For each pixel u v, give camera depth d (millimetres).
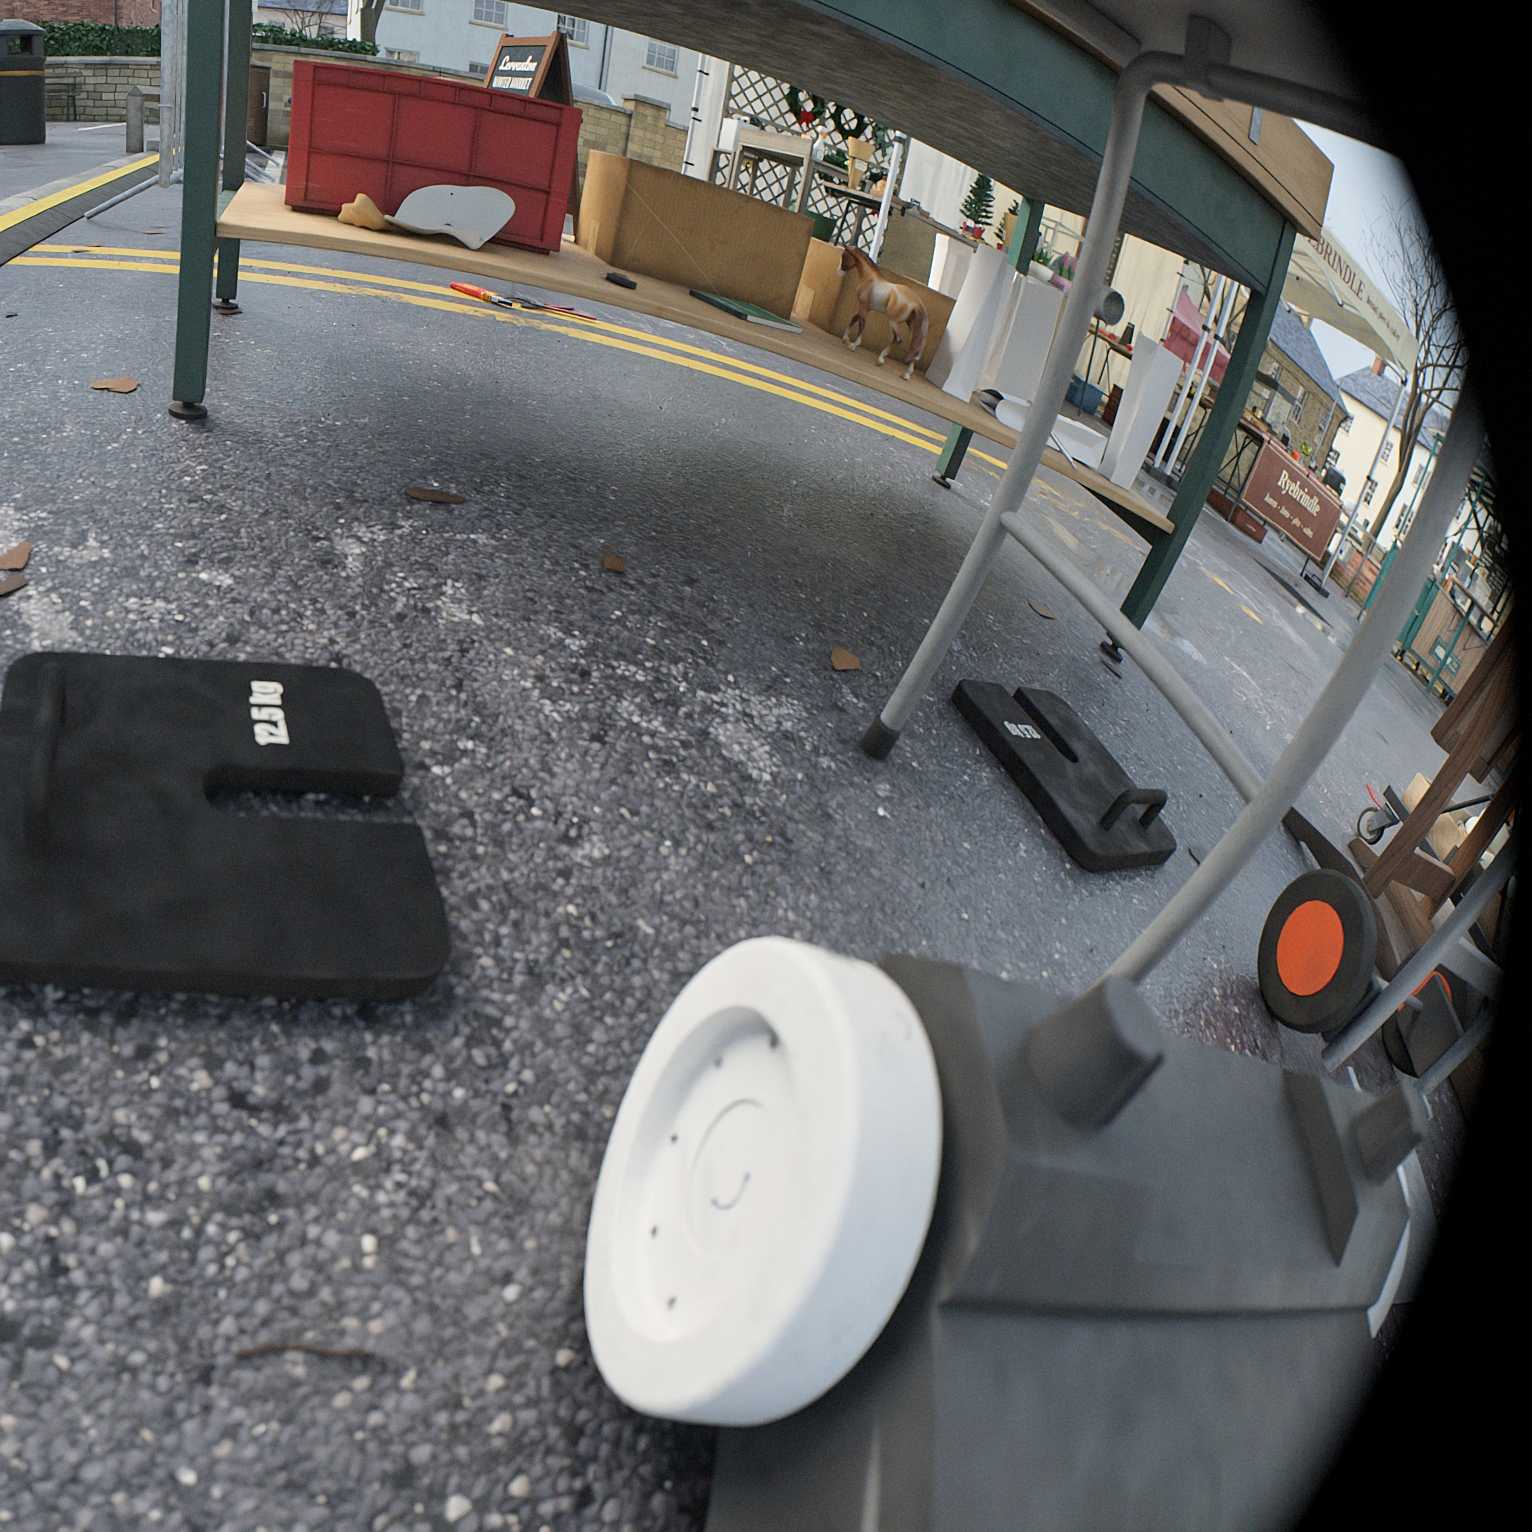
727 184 4172
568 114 830
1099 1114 131
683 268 947
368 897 475
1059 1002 172
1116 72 284
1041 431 349
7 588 768
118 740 581
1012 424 709
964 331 711
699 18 725
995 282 641
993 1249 137
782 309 910
